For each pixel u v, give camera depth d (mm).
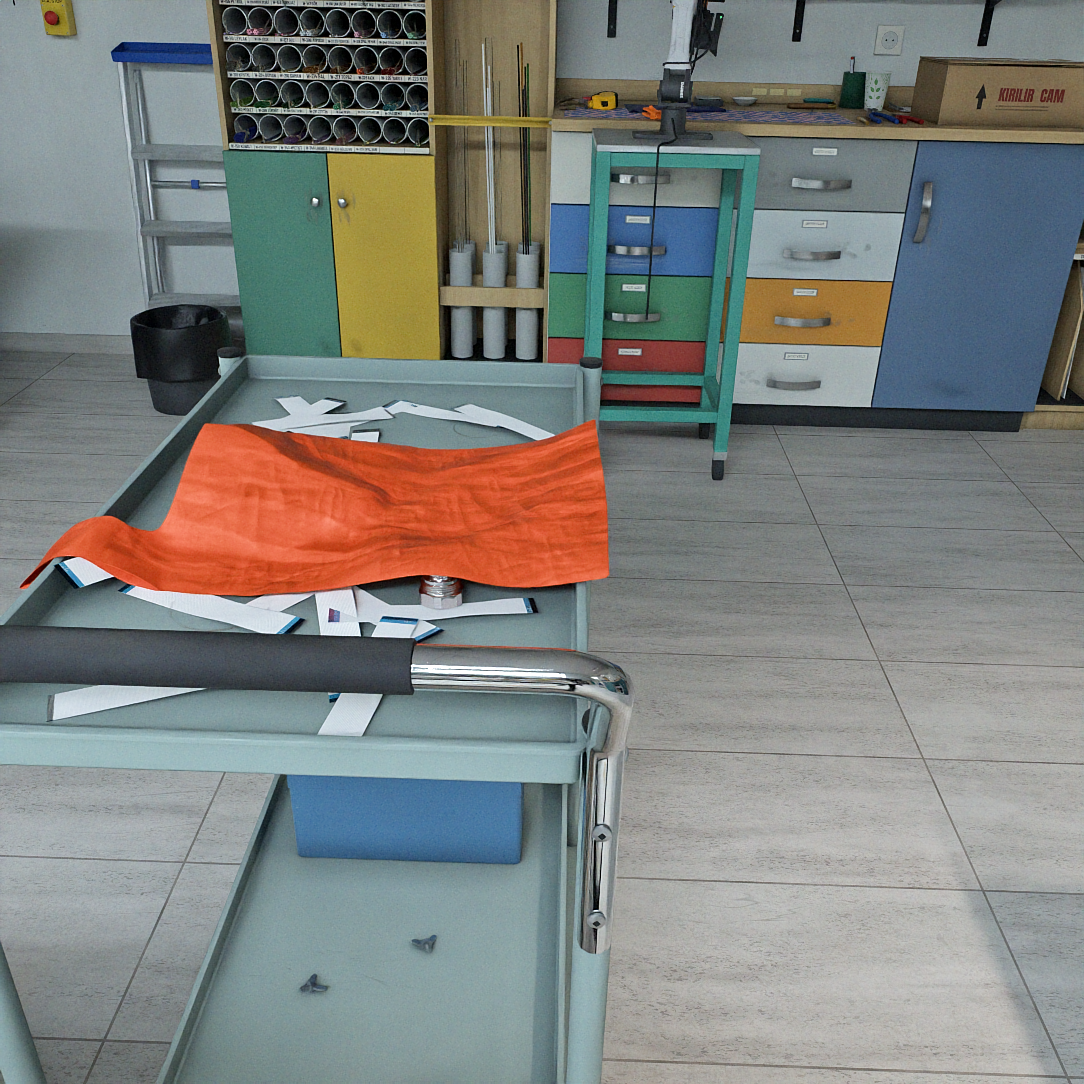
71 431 3116
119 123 3410
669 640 2174
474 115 3346
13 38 3298
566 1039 1223
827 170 2845
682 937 1490
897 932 1506
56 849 1616
